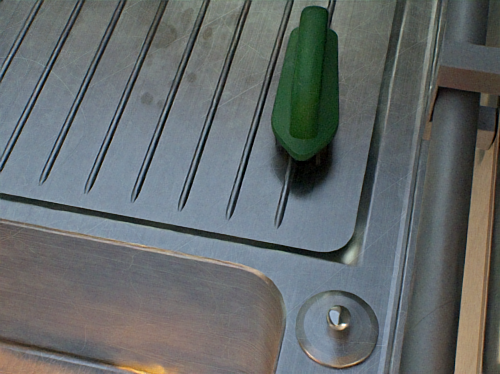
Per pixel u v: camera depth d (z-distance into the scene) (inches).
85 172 32.92
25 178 32.81
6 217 31.46
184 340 35.80
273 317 31.03
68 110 34.75
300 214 31.62
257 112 34.36
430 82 31.60
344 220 31.43
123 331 36.46
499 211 16.33
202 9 37.87
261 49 36.54
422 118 31.79
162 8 37.97
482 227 18.30
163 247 30.59
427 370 14.31
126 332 36.47
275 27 37.30
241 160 33.02
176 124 34.23
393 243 30.52
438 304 15.02
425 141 29.97
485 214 18.19
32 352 40.09
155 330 35.67
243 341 34.53
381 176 32.23
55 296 35.29
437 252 15.65
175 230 31.01
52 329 37.97
